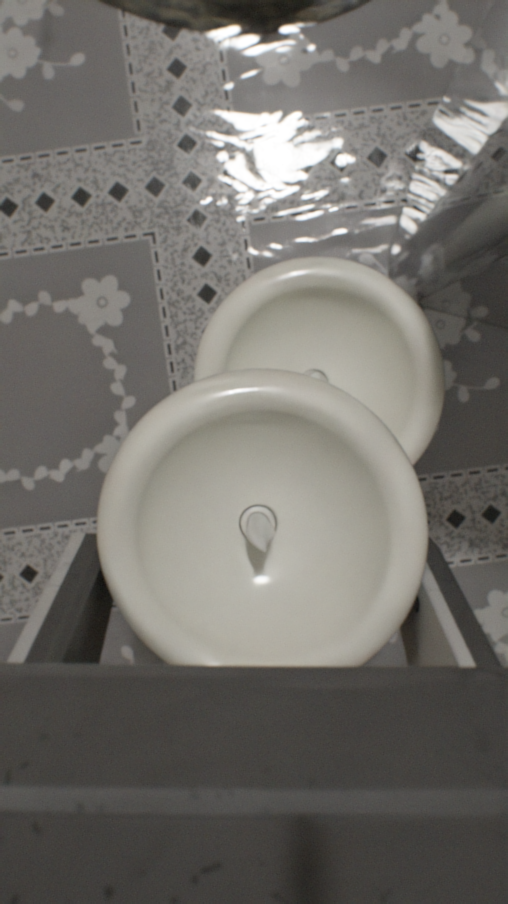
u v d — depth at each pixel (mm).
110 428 298
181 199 290
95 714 97
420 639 149
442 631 133
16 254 292
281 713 97
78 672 104
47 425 298
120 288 293
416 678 104
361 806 86
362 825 85
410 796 86
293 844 83
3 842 82
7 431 298
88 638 145
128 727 95
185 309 294
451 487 300
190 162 289
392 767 90
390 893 77
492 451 298
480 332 294
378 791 87
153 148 289
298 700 100
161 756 91
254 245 292
